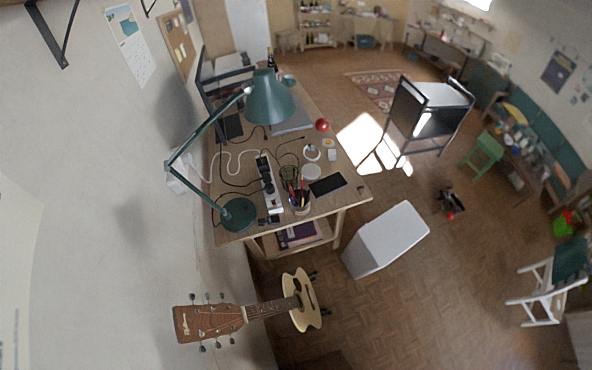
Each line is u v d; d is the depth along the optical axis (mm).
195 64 1126
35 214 99
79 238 178
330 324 1087
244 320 396
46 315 69
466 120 2117
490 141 1285
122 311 212
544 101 1181
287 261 1338
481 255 1181
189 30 1035
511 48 1356
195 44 1183
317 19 3100
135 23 360
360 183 779
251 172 842
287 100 402
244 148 924
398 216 872
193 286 498
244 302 885
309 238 1174
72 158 187
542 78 1052
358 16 2746
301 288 913
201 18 1282
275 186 745
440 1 2119
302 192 666
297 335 1060
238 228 688
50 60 99
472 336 847
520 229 1211
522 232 1189
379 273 1241
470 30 1944
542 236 1089
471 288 1059
